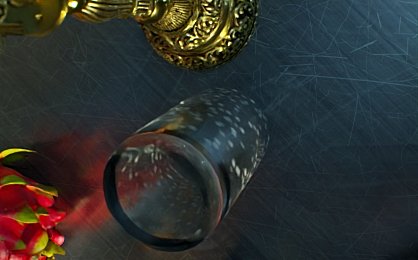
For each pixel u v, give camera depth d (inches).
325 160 9.53
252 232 10.56
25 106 11.62
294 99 9.37
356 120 9.09
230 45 8.92
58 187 12.04
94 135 11.20
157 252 11.60
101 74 10.65
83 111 11.10
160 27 7.67
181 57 9.21
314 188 9.78
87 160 11.48
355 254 9.91
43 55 11.01
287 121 9.55
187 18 7.64
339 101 9.09
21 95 11.57
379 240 9.65
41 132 11.70
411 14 8.25
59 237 11.07
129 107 10.66
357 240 9.80
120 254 12.01
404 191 9.19
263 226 10.43
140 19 6.57
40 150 11.87
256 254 10.70
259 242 10.58
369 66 8.73
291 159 9.76
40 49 10.99
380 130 9.00
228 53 9.11
